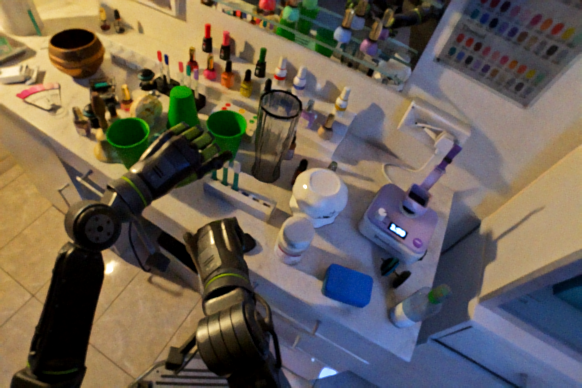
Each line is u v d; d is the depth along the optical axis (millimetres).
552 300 689
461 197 817
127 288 1352
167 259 450
